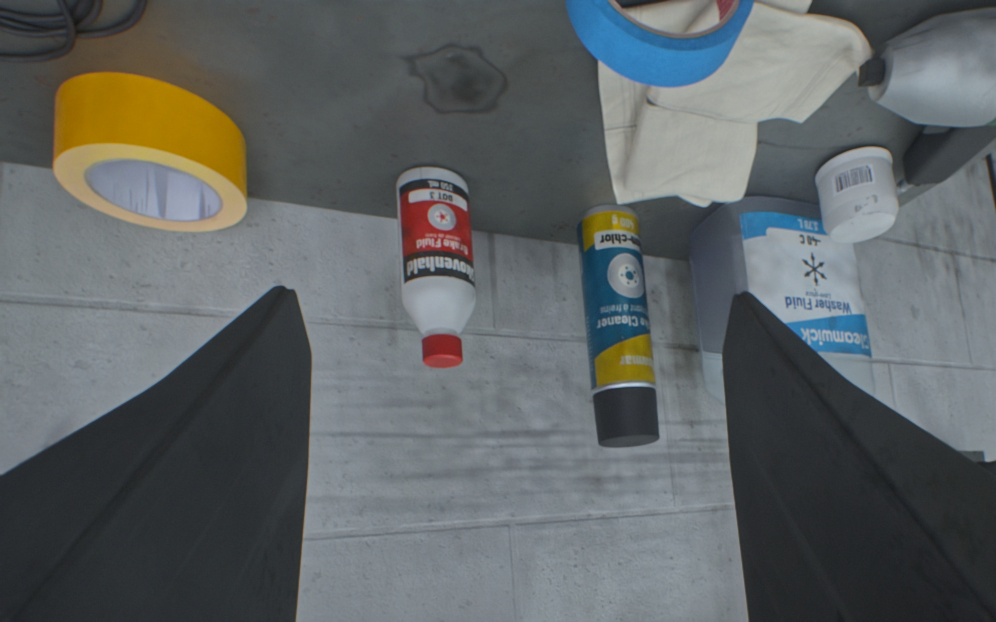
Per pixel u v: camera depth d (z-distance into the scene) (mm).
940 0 411
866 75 418
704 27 387
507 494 638
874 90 433
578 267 720
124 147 404
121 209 470
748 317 94
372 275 613
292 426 90
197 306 542
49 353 491
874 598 66
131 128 404
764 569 93
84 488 55
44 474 57
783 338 87
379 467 587
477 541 617
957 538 58
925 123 441
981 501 62
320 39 396
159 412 65
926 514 60
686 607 711
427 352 525
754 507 95
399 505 590
